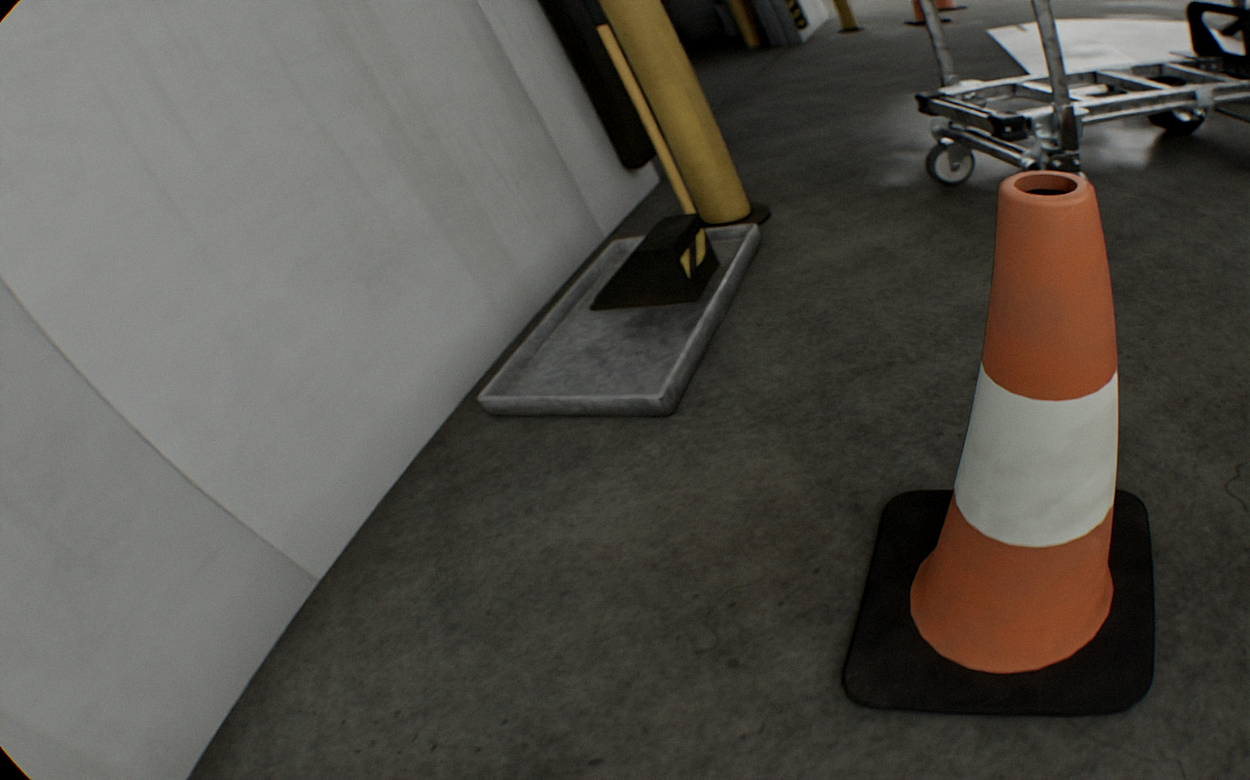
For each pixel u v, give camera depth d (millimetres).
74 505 575
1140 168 1167
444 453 1086
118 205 625
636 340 1169
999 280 302
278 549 844
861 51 3123
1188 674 399
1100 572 429
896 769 453
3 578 467
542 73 1415
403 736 627
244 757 631
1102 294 274
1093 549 393
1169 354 726
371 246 1019
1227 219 908
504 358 1294
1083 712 412
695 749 536
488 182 1270
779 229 1398
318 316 931
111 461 629
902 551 635
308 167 893
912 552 629
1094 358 293
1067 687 437
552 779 542
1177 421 638
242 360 813
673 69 1200
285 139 847
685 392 1018
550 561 810
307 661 765
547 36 1426
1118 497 577
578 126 1552
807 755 496
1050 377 305
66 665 510
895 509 683
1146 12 3087
